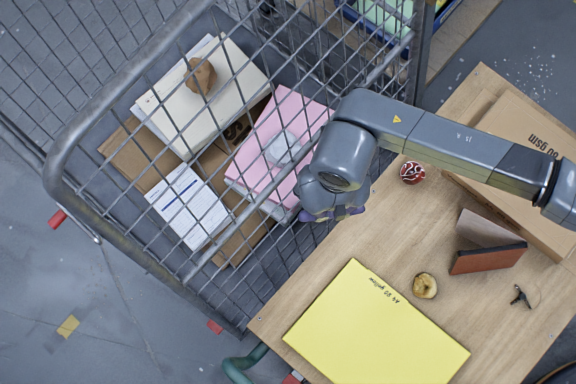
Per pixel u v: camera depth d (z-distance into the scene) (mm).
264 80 2297
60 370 2412
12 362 2431
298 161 1555
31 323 2462
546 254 1595
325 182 1191
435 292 1584
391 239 1641
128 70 864
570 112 2494
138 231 2304
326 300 1602
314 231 2257
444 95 2548
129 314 2443
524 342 1556
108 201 2338
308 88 2380
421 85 2286
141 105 2311
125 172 2342
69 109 2656
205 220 2237
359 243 1645
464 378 1549
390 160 2295
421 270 1617
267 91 2306
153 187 2321
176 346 2402
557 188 1108
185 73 2244
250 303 2217
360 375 1555
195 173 2280
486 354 1557
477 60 2572
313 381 1575
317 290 1625
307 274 1636
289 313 1617
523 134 1618
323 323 1590
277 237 2262
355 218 1660
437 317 1588
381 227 1650
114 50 2702
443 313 1589
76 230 2534
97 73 2684
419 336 1565
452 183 1662
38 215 2560
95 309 2456
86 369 2406
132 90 2431
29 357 2431
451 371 1540
